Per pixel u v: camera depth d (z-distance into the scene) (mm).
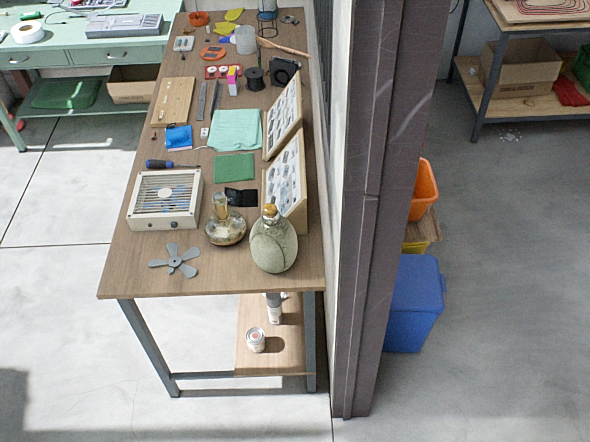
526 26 2591
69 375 2244
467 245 2646
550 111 3050
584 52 3167
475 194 2889
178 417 2101
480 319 2353
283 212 1548
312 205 1711
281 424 2066
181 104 2095
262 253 1427
